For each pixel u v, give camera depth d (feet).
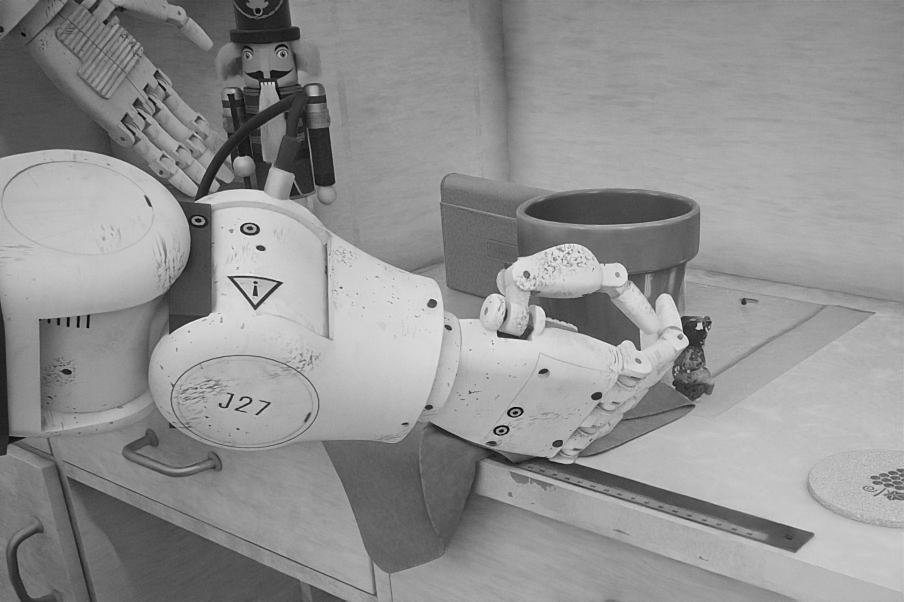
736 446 2.400
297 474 2.941
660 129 3.631
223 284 1.434
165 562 4.247
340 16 3.263
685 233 2.632
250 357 1.395
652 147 3.674
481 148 3.916
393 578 2.853
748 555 2.011
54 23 2.641
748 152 3.474
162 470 3.106
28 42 2.636
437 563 2.719
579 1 3.635
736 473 2.276
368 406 1.531
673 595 2.285
